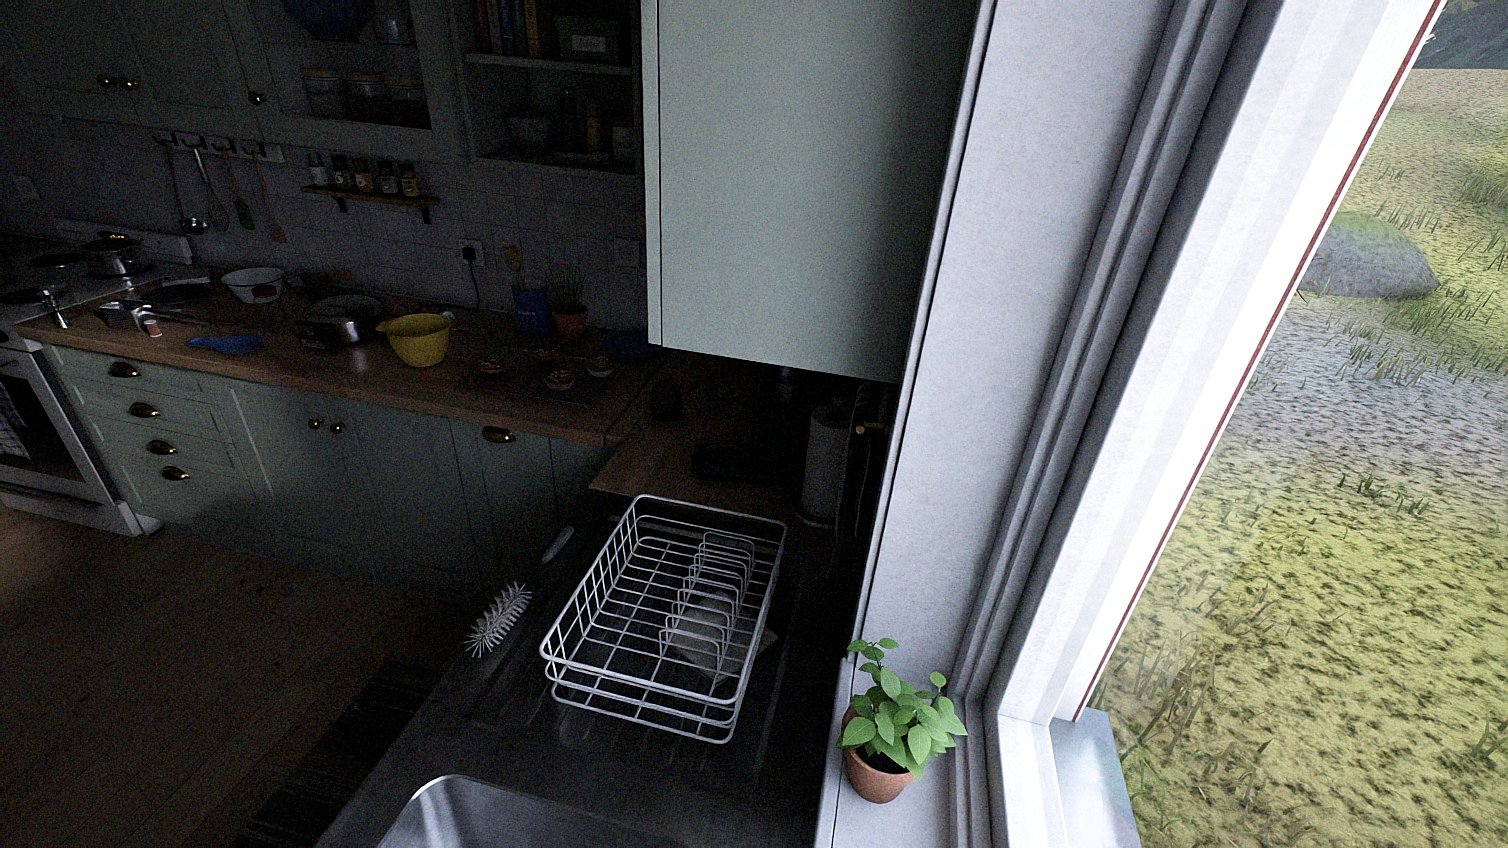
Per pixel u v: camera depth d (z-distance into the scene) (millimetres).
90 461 2291
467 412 1749
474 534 2042
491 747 961
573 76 1843
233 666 2087
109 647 2127
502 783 918
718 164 727
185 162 2325
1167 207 513
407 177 2096
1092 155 538
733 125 703
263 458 2120
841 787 754
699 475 1534
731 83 684
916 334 653
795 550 1348
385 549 2186
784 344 813
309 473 2102
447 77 1613
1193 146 482
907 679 882
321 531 2234
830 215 724
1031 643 680
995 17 510
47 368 2141
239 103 1786
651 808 899
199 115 1834
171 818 1707
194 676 2052
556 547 1288
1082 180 549
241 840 1664
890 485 746
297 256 2406
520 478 1888
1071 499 609
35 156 2473
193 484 2277
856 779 728
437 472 1959
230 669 2078
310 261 2403
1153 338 506
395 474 2007
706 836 873
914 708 658
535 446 1803
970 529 742
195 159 2232
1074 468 616
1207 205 456
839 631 1176
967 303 620
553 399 1781
